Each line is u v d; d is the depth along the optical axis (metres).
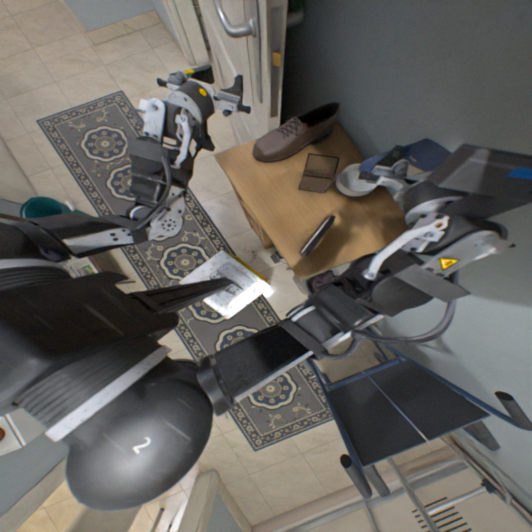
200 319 1.335
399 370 0.749
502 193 0.125
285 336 0.243
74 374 0.139
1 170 1.235
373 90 0.391
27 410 0.132
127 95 1.421
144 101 0.243
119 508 0.122
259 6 0.303
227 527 1.129
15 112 1.410
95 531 0.931
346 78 0.426
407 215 0.201
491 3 0.219
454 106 0.298
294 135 0.436
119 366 0.154
